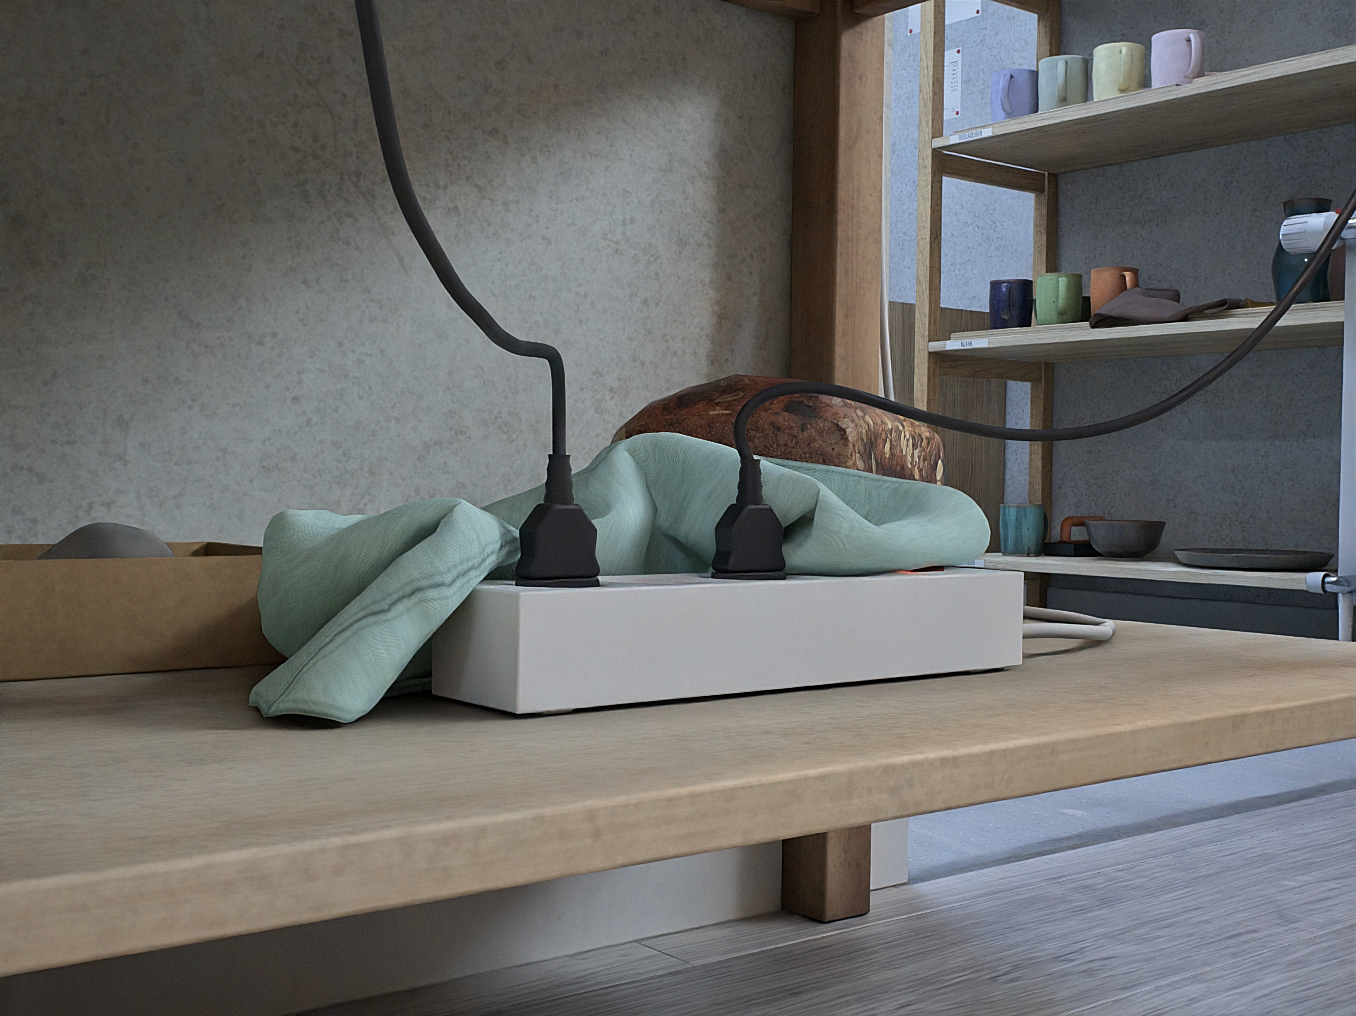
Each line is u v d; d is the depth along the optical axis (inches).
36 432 31.00
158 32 32.27
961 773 18.34
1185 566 105.47
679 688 21.61
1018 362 123.76
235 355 33.48
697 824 15.89
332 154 34.74
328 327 34.79
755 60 42.26
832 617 23.38
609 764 17.05
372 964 35.23
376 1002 35.05
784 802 16.62
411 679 22.46
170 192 32.52
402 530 20.54
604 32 39.17
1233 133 110.14
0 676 22.89
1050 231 125.38
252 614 25.26
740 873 41.93
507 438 37.75
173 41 32.47
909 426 33.59
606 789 15.68
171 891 12.54
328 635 19.67
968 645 25.27
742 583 22.30
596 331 39.27
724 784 16.13
